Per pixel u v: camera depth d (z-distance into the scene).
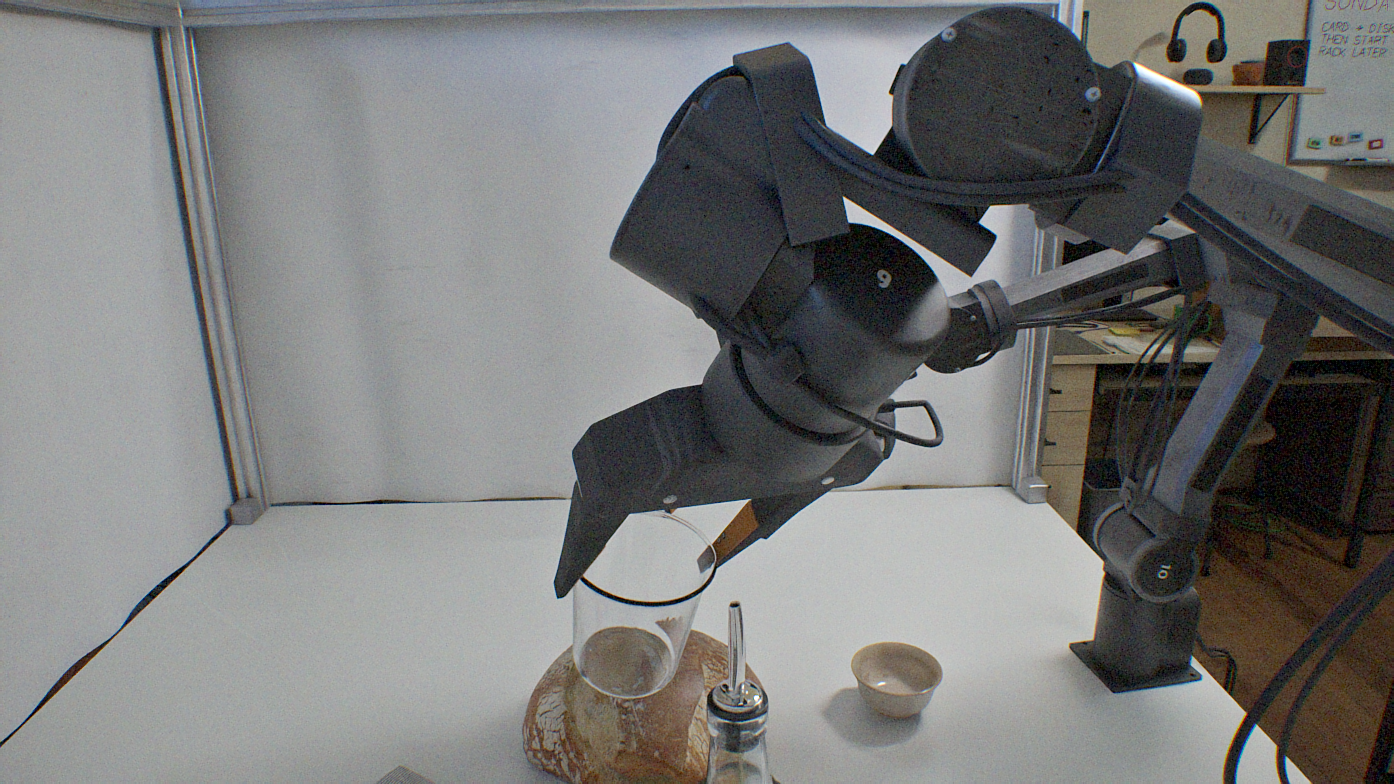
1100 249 2.875
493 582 1.007
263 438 1.200
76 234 0.874
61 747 0.732
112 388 0.931
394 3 1.010
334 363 1.170
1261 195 0.252
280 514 1.192
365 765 0.716
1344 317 0.245
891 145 0.302
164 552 1.020
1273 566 2.754
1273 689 0.306
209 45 1.050
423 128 1.082
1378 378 2.546
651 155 1.102
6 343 0.769
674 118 0.292
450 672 0.841
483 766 0.715
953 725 0.751
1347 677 2.186
